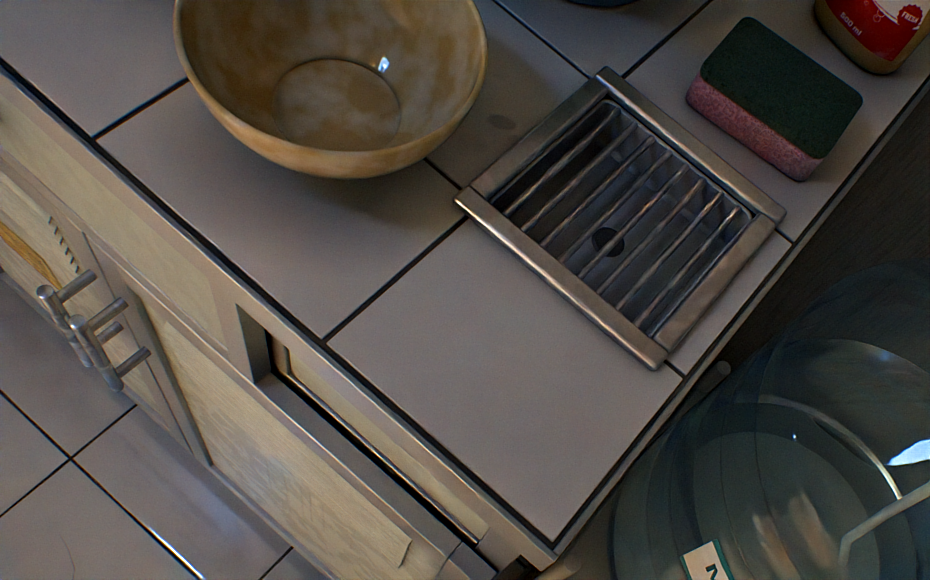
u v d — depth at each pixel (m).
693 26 0.570
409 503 0.570
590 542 0.766
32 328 1.182
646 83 0.538
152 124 0.440
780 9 0.598
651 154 0.534
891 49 0.567
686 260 0.533
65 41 0.447
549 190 0.529
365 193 0.454
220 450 0.931
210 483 1.155
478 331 0.436
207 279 0.472
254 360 0.542
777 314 0.989
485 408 0.420
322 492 0.697
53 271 0.829
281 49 0.459
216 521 1.137
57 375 1.164
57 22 0.451
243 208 0.433
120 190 0.434
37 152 0.525
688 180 0.529
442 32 0.459
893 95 0.590
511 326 0.442
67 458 1.123
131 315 0.685
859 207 0.812
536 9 0.541
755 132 0.522
